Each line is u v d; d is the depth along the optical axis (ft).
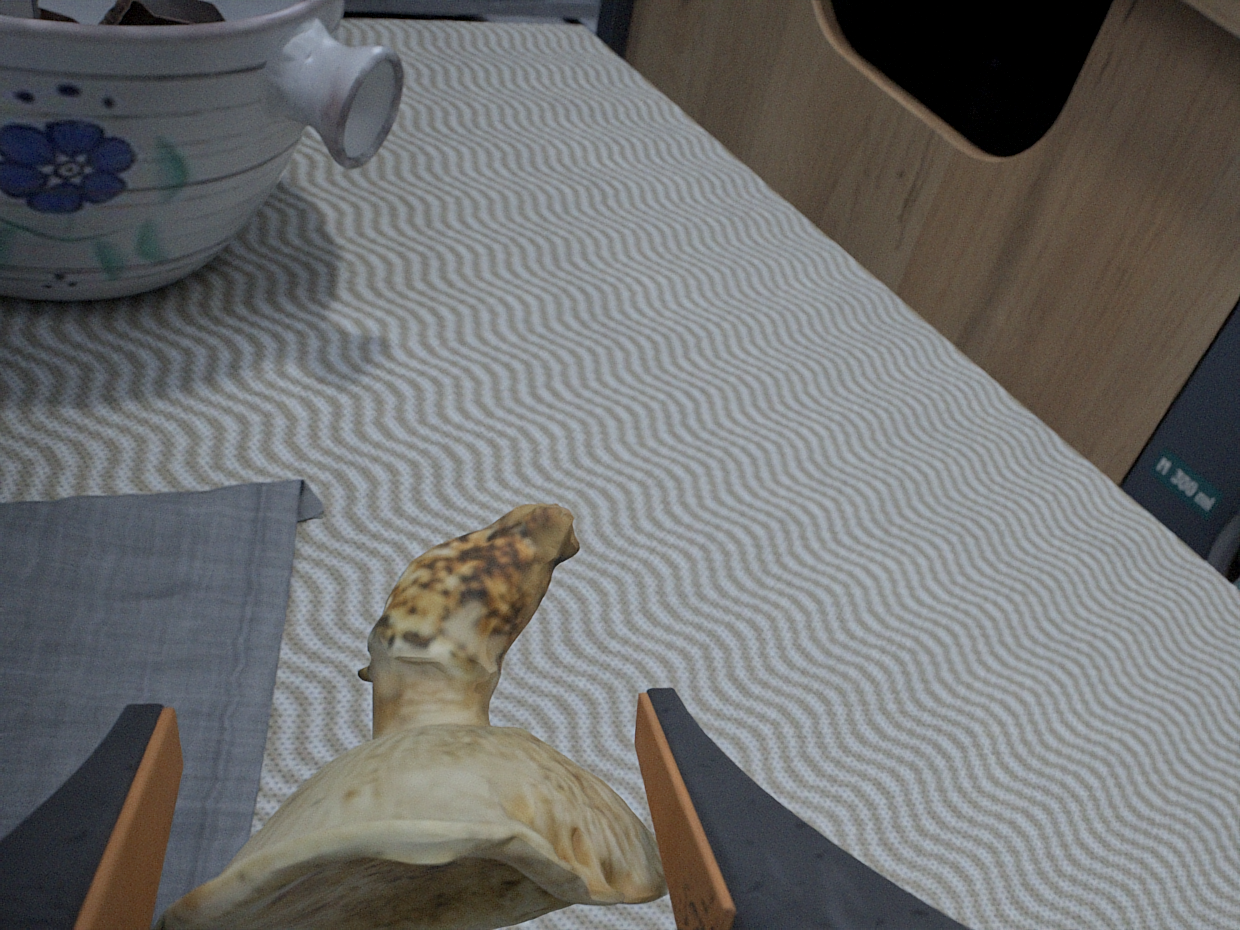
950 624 1.484
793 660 1.342
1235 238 2.250
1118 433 2.573
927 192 2.693
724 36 2.944
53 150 1.081
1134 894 1.286
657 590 1.341
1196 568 1.777
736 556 1.428
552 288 1.673
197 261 1.351
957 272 2.714
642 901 0.452
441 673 0.472
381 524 1.262
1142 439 2.538
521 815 0.417
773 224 2.042
